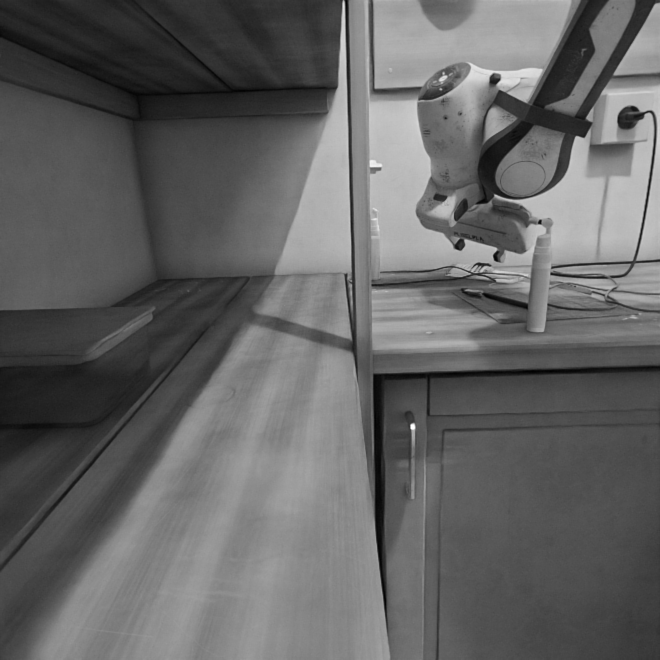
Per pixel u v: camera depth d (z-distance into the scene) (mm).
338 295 776
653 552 648
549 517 634
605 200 928
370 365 517
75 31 509
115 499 290
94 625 208
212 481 303
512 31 832
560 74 481
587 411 588
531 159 538
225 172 918
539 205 931
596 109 872
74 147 690
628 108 858
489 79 586
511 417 595
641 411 591
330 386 434
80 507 284
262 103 862
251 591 220
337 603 212
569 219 939
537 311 545
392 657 703
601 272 861
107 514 277
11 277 547
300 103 862
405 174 916
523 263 965
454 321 612
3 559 251
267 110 866
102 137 774
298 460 321
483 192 697
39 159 608
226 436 356
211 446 343
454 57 844
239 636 199
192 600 217
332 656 189
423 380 575
